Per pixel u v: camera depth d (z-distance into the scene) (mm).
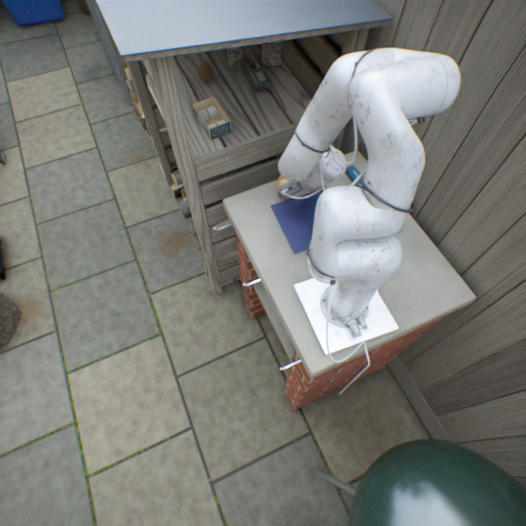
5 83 2780
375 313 970
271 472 1560
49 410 1689
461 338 1171
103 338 1843
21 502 1529
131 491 1536
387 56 636
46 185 2311
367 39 1063
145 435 1634
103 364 1783
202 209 1310
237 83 1314
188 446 1611
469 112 843
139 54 752
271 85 1306
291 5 908
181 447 1610
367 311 962
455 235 1026
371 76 528
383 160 563
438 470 866
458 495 822
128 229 2150
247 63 1324
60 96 2703
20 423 1666
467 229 978
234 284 1972
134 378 1750
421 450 923
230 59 1320
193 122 1225
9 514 1514
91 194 2274
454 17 795
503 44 726
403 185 584
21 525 1496
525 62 702
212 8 861
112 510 1506
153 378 1748
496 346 1040
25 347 1829
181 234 2127
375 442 1608
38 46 2987
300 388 1296
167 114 947
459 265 1056
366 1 959
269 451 1597
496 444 1211
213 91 1296
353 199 625
